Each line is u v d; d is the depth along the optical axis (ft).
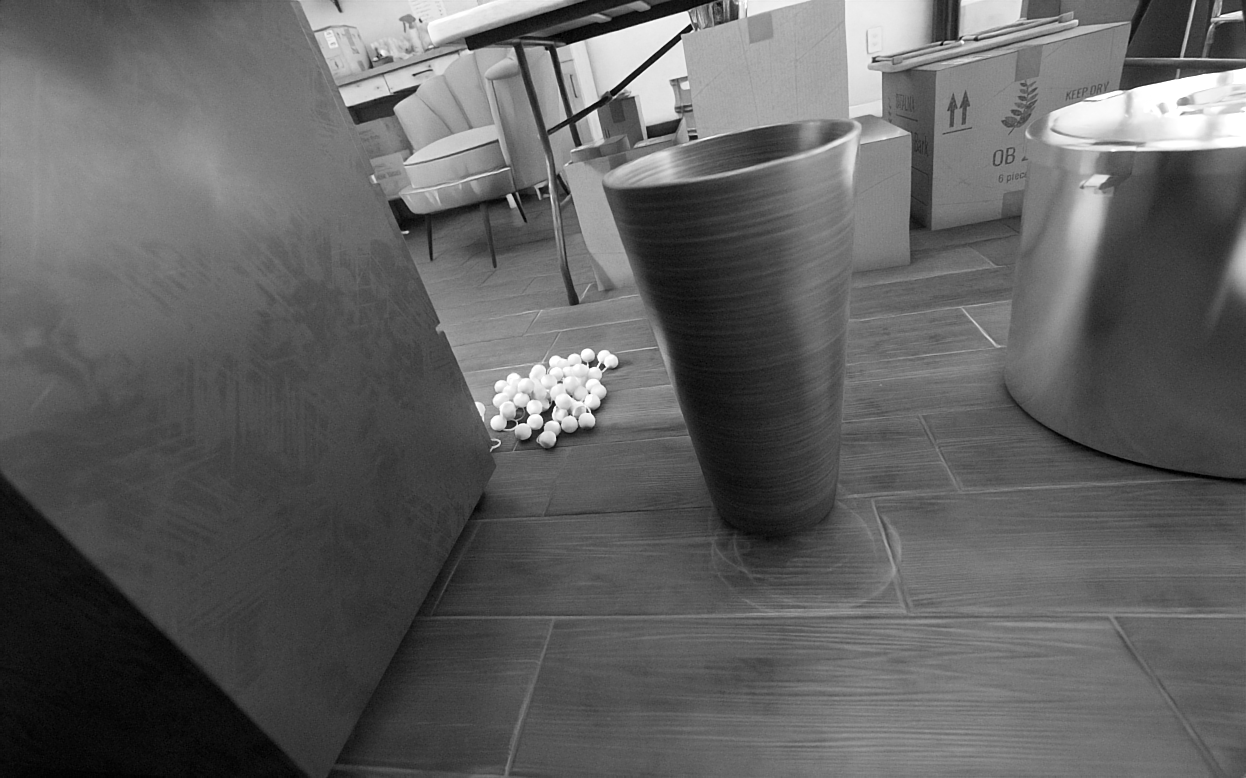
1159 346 1.842
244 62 1.684
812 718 1.568
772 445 1.890
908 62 4.513
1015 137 4.194
